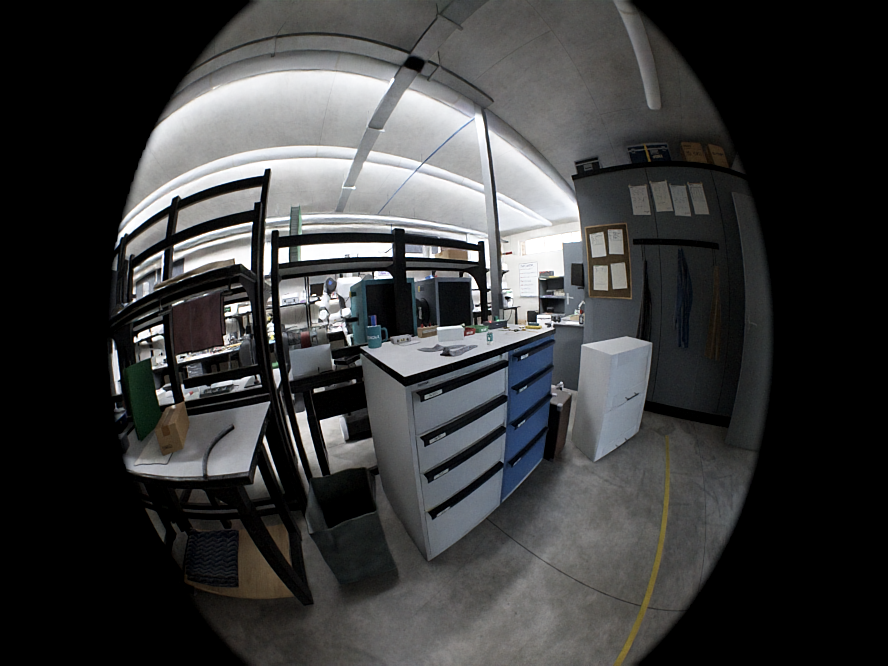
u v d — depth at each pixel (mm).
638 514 653
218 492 294
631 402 1253
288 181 2250
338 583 620
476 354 834
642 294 1524
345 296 1936
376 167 2657
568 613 383
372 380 990
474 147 2384
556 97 1260
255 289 727
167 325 381
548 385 1300
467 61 1052
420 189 3575
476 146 2360
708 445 562
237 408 658
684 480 564
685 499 439
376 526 720
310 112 1264
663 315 1361
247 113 778
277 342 871
